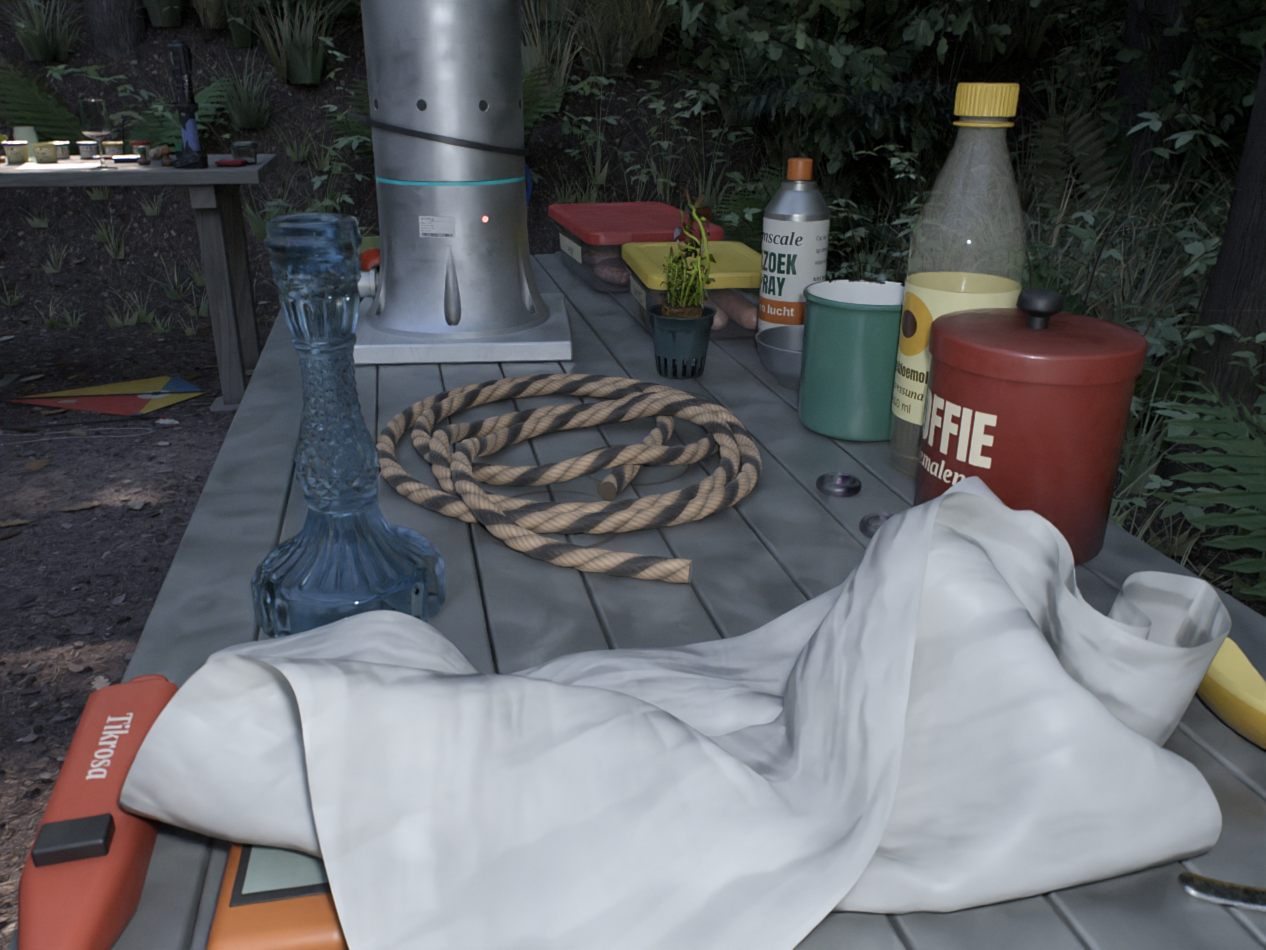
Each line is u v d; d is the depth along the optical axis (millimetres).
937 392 488
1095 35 5919
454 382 762
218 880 294
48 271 4375
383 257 839
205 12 4973
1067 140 5608
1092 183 5096
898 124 5428
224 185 3167
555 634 423
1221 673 351
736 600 452
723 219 4581
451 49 755
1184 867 305
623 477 560
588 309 997
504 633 424
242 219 3478
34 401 3268
